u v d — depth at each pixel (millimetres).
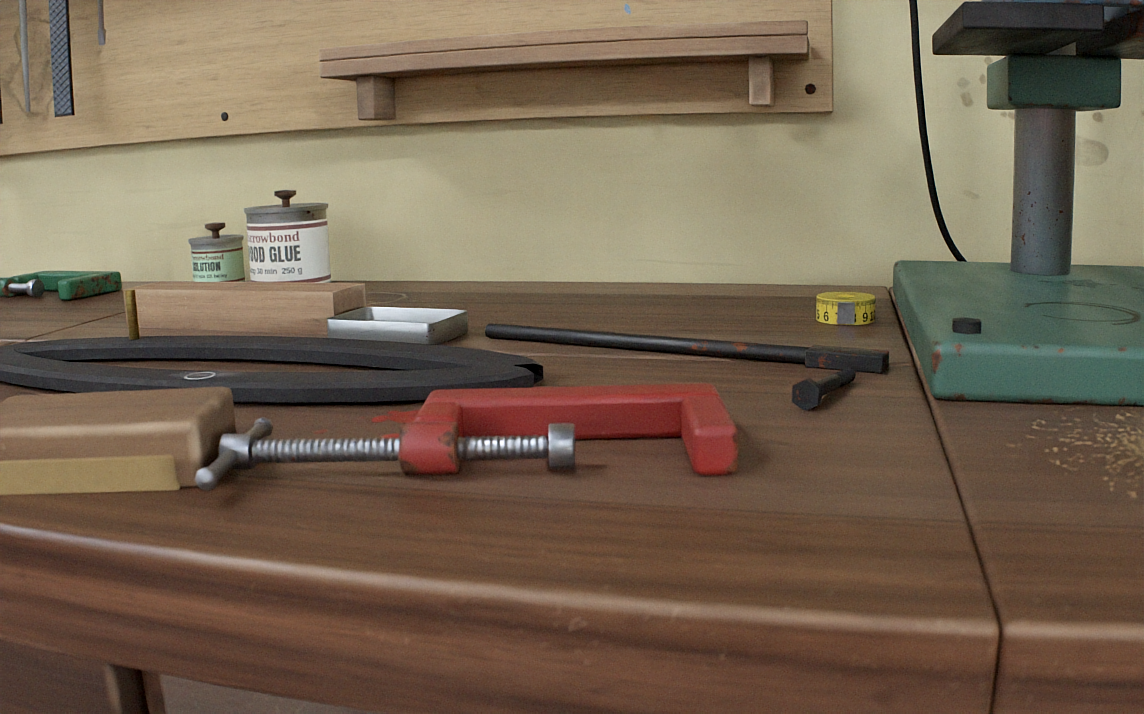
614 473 393
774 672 274
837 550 310
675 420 433
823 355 556
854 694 269
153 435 379
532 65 867
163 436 380
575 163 939
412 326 650
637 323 714
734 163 900
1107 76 615
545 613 290
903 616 264
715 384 530
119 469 380
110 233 1097
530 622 292
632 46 819
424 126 971
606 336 628
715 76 869
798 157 883
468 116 936
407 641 305
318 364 609
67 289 935
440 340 655
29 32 1051
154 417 388
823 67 842
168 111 1022
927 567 294
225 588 320
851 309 683
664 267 937
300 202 1023
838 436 431
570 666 291
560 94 909
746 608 275
